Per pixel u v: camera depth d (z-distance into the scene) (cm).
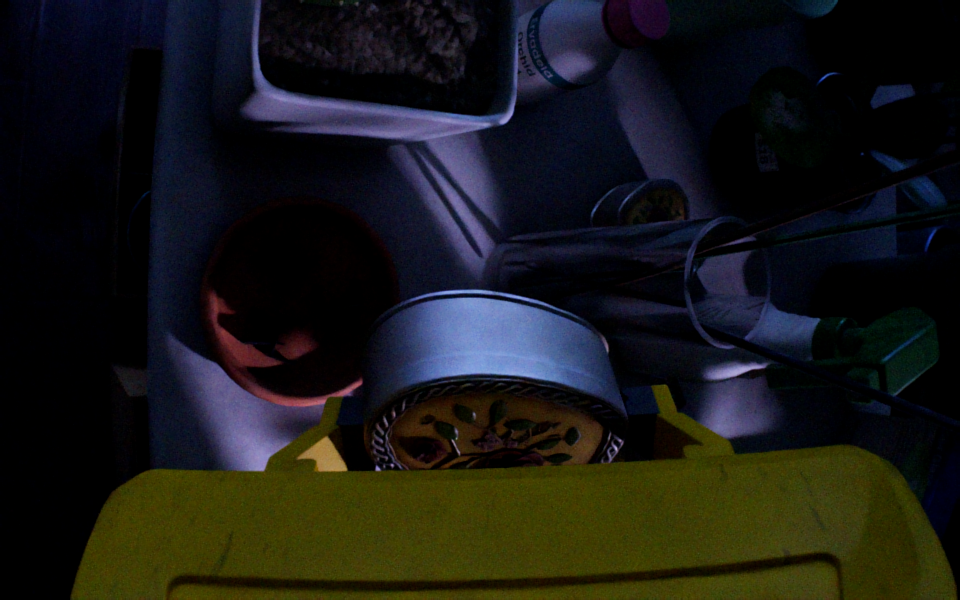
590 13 41.6
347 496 17.6
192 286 42.3
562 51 42.9
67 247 102.4
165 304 41.5
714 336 37.4
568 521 16.6
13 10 96.2
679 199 56.6
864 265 67.5
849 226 33.4
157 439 41.6
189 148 42.0
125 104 91.0
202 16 42.0
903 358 38.1
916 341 38.7
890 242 78.2
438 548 16.0
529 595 15.0
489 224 52.1
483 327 20.4
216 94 40.0
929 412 26.8
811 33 69.8
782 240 36.3
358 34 34.2
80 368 103.6
